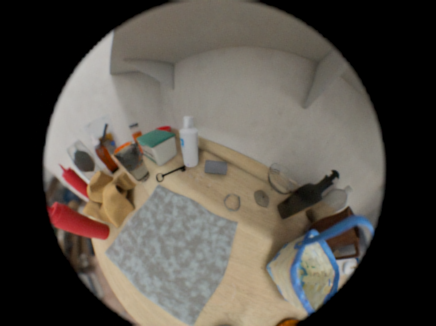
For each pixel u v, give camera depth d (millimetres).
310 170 197
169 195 237
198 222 196
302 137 172
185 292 67
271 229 192
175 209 210
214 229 187
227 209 236
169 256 123
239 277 103
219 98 252
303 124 151
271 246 154
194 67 198
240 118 263
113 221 111
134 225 146
